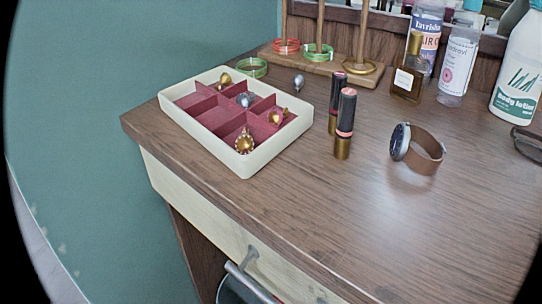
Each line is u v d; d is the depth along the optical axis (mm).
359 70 450
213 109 377
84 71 325
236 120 330
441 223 222
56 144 311
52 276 850
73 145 332
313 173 279
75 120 328
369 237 215
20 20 238
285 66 526
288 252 219
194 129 316
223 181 270
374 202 246
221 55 546
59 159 318
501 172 269
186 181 298
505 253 189
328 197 252
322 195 254
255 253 286
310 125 345
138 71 397
